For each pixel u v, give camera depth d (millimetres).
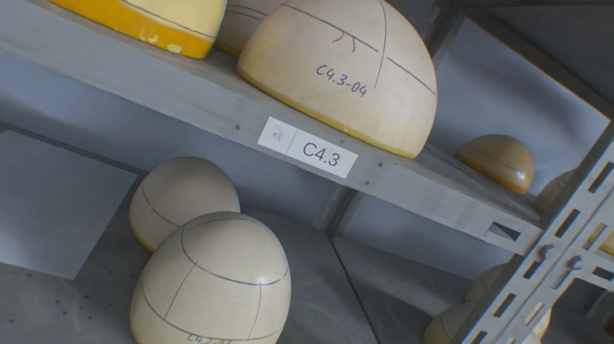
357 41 276
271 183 866
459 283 914
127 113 737
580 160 1042
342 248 779
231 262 344
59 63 202
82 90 703
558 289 371
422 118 320
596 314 1173
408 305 686
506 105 917
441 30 679
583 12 507
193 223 374
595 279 382
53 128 719
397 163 281
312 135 251
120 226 502
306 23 277
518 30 705
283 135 246
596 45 587
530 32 683
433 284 832
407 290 741
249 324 353
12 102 685
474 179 491
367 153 266
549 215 373
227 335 345
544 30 639
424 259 1063
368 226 974
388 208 965
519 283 354
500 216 317
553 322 978
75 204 498
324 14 278
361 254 797
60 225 448
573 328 1011
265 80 285
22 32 193
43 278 369
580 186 320
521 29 691
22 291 345
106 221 497
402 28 302
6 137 562
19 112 694
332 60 273
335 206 802
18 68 665
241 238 358
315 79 274
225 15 447
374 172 273
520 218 336
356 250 804
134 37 235
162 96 221
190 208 478
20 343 301
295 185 881
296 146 251
